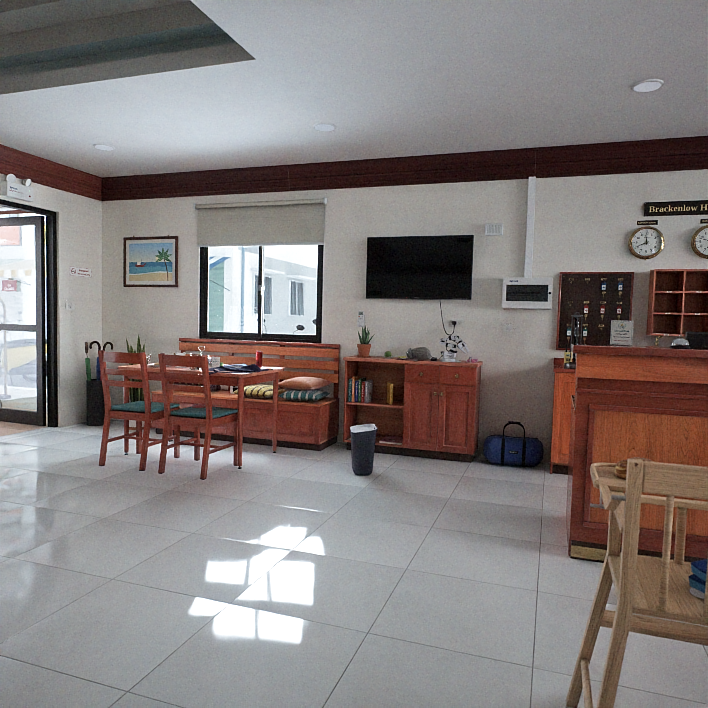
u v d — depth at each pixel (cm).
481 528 330.8
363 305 539.6
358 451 432.9
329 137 462.9
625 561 131.7
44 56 384.6
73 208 595.4
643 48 302.0
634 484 129.2
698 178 445.7
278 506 360.2
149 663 194.4
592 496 285.2
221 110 408.7
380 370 536.4
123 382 437.5
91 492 378.6
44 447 501.6
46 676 186.0
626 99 370.1
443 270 505.2
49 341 585.0
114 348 636.1
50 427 589.1
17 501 356.8
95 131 463.2
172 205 602.1
